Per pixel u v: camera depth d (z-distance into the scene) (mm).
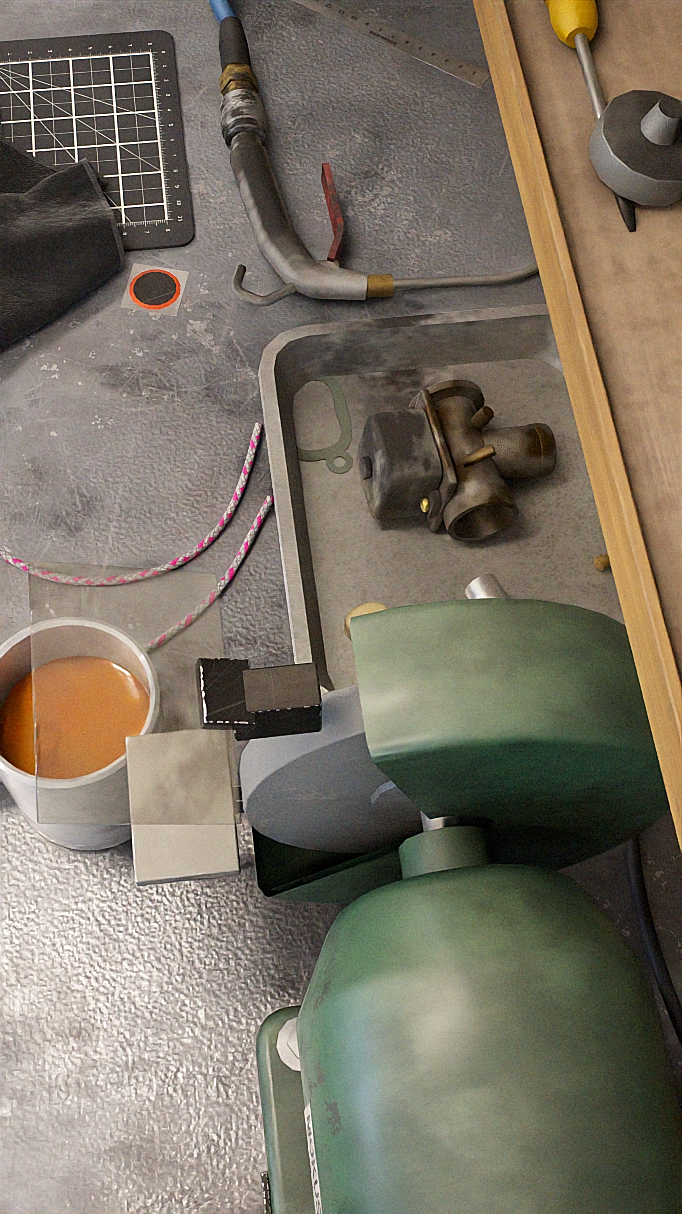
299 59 925
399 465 722
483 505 727
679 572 374
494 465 747
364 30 937
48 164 872
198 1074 637
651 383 401
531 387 808
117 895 672
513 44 449
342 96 911
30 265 825
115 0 946
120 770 606
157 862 548
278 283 841
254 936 665
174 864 547
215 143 890
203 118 900
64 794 607
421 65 925
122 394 802
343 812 566
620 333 409
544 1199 431
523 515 770
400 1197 443
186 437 790
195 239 855
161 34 929
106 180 861
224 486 776
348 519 766
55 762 637
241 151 856
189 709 716
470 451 743
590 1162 439
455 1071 450
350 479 777
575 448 790
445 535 763
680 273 419
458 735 469
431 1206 437
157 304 830
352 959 487
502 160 889
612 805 546
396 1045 460
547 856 595
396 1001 465
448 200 873
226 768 566
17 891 672
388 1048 462
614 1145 445
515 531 765
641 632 367
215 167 881
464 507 728
